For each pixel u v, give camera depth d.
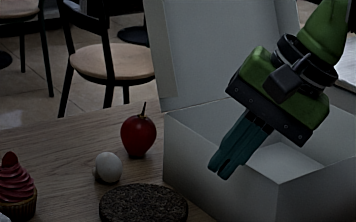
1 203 0.723
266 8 1.010
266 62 0.656
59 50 4.006
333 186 0.788
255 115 0.671
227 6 0.961
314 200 0.769
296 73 0.592
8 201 0.724
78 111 3.198
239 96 0.660
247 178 0.754
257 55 0.656
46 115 3.104
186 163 0.841
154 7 0.848
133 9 5.077
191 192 0.841
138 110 1.102
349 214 0.829
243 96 0.659
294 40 0.687
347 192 0.813
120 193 0.817
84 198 0.816
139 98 3.450
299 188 0.743
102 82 2.523
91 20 2.426
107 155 0.857
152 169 0.914
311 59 0.653
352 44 1.234
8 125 2.941
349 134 0.933
